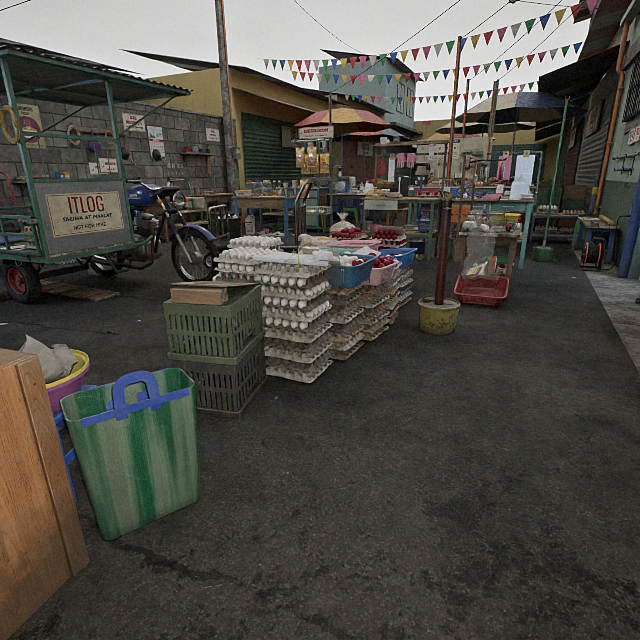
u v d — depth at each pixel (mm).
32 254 3071
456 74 4690
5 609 961
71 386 1360
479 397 2005
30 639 973
